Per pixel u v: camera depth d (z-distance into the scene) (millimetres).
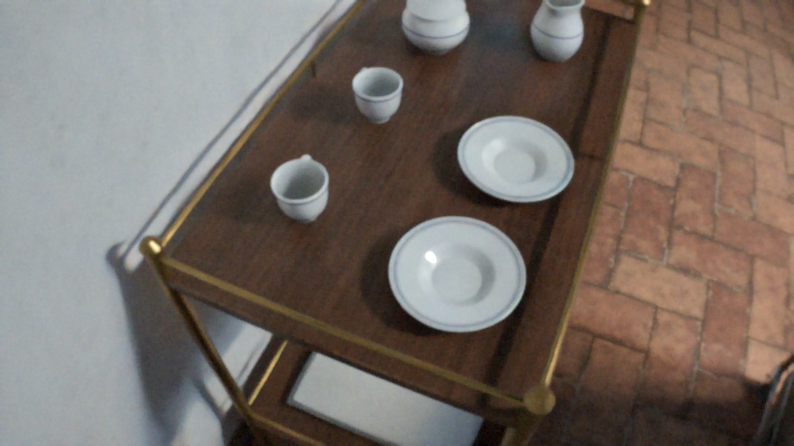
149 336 768
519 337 602
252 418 1004
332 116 803
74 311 609
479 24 932
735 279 1445
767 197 1617
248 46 780
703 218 1572
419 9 828
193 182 766
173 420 889
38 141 491
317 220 697
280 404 1035
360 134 781
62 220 555
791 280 1432
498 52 886
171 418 881
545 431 1231
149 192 684
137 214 674
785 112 1868
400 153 759
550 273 648
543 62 871
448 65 866
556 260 658
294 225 693
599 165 744
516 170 733
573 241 673
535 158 743
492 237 656
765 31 2212
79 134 543
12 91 438
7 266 492
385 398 1014
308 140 776
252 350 1103
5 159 456
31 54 445
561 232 681
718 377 1279
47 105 488
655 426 1220
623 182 1655
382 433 982
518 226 687
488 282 632
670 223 1565
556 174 712
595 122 792
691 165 1695
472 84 839
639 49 2048
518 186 703
